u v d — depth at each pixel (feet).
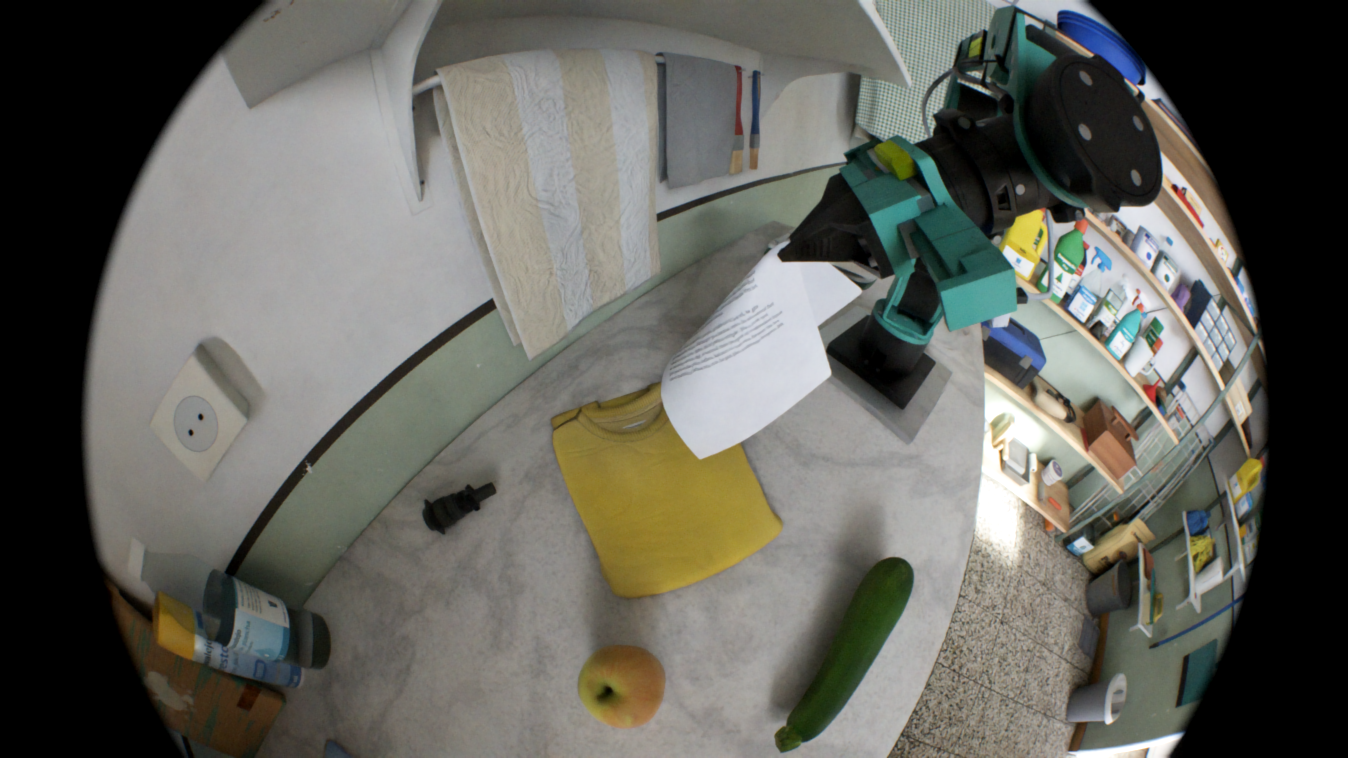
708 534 1.018
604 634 0.872
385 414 0.961
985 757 1.651
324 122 0.289
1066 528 3.108
